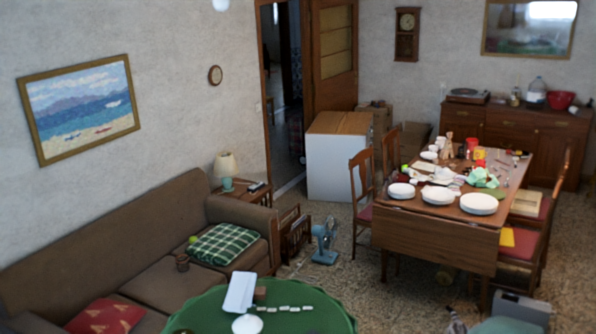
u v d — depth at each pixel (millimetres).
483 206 3386
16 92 2811
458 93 5561
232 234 3826
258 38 4679
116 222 3405
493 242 3252
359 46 6325
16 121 2839
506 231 3715
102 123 3331
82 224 3343
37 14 2840
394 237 3644
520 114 5173
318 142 5101
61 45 2998
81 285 3196
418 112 6227
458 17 5570
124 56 3380
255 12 4579
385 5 5958
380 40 6149
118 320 2903
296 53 8702
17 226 2950
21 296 2867
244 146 4794
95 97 3250
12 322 2794
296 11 8409
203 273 3474
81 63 3129
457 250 3409
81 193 3295
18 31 2764
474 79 5722
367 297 3811
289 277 4103
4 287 2784
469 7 5472
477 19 5474
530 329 1964
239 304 2545
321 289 2755
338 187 5249
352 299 3798
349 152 5060
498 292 3520
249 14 4518
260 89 4865
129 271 3517
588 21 4939
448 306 3374
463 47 5659
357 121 5329
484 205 3398
